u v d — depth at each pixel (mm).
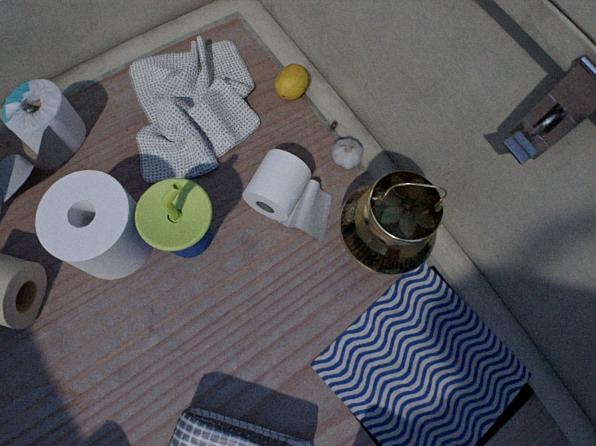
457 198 565
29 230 583
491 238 544
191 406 520
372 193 476
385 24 496
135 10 672
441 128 514
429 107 512
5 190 585
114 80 682
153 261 581
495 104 415
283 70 651
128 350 538
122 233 478
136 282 570
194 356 542
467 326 576
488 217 526
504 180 464
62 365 523
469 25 387
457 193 559
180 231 494
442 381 548
